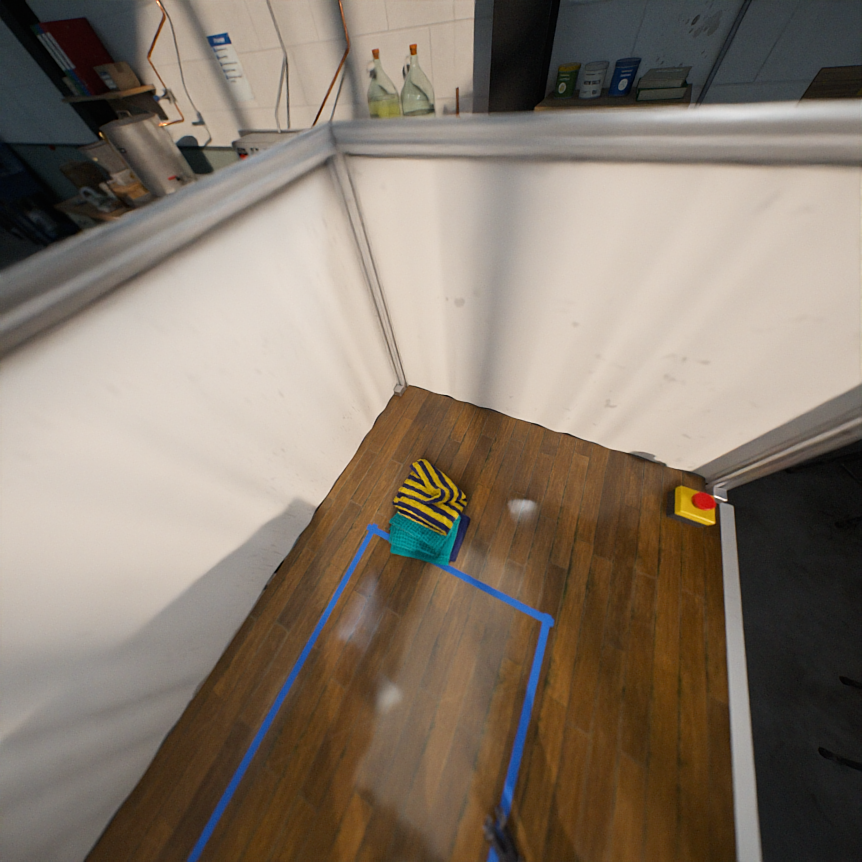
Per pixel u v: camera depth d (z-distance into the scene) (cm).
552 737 50.4
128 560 39.9
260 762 52.5
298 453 64.5
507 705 53.2
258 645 62.4
